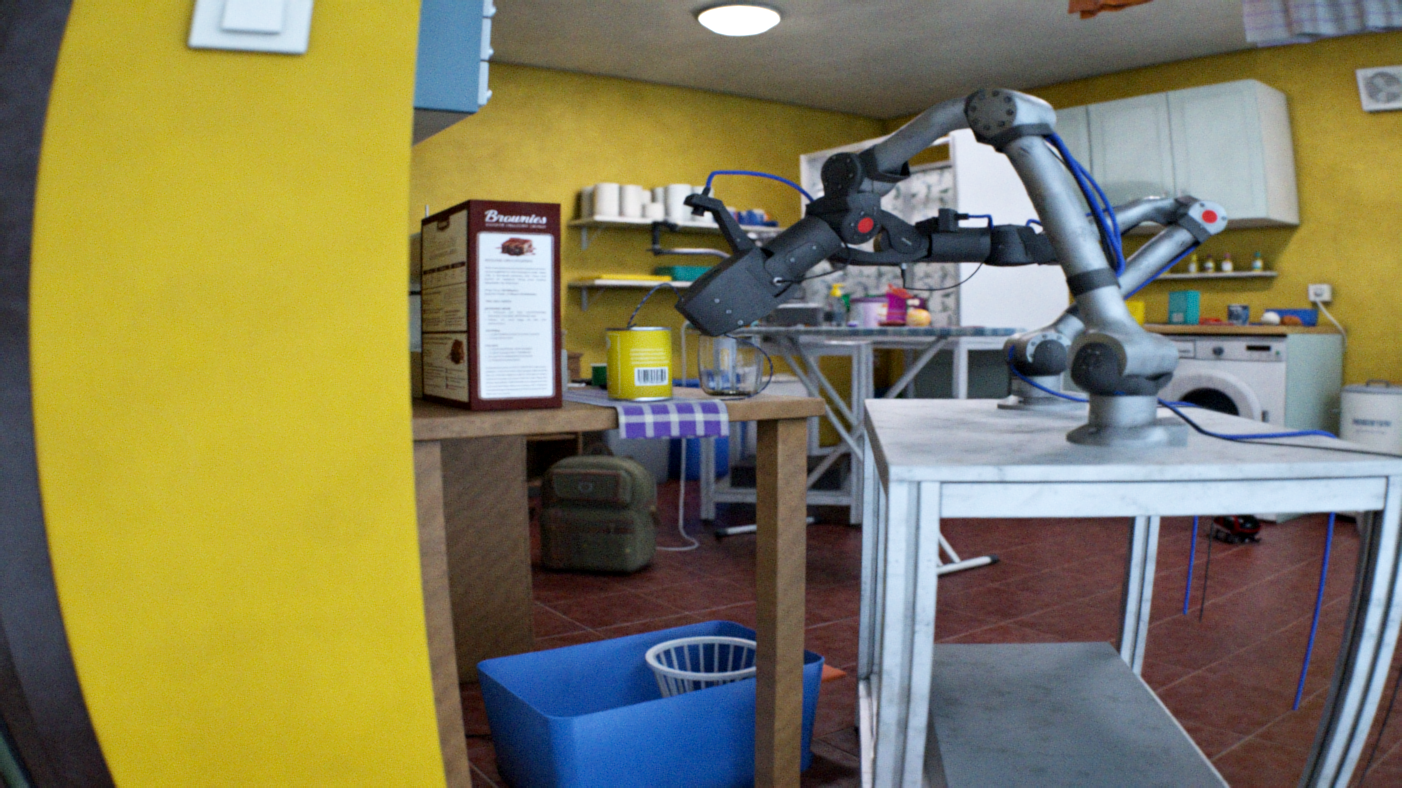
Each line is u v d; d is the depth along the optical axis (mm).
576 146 4446
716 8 3452
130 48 541
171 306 576
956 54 4082
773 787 1205
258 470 613
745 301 1122
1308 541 2864
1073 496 759
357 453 650
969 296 3486
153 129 558
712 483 3450
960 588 2513
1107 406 897
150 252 566
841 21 3650
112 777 544
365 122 637
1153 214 1326
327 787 637
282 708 621
